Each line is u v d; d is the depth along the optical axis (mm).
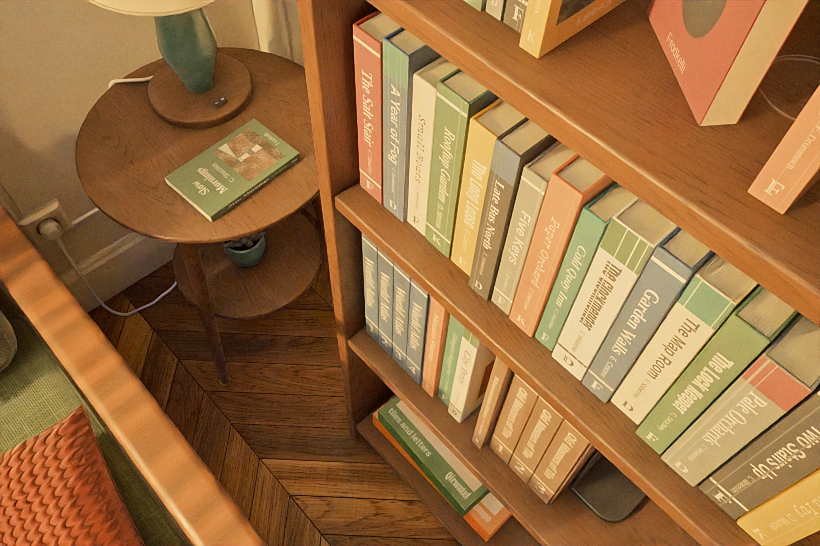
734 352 487
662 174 414
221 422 1467
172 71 1206
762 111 445
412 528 1361
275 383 1518
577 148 445
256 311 1369
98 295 1591
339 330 1073
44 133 1245
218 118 1155
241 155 1113
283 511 1372
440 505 1302
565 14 454
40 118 1221
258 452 1434
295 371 1535
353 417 1346
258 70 1243
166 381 1514
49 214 1346
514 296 684
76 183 1362
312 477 1409
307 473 1413
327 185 780
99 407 836
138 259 1606
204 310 1299
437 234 738
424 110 624
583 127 434
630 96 449
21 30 1104
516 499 956
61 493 839
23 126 1209
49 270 940
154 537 921
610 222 511
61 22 1139
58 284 927
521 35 466
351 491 1396
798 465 506
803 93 455
